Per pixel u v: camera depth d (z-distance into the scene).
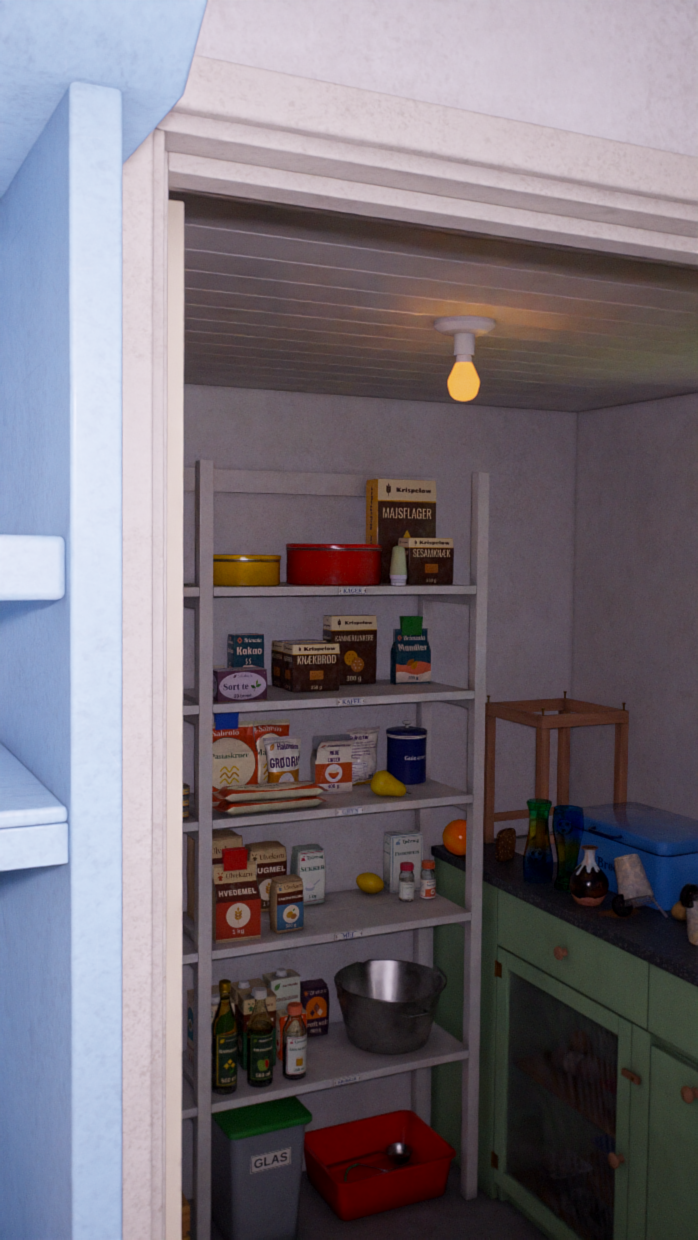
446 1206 3.096
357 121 0.645
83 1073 0.393
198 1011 2.758
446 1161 3.127
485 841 3.410
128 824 0.609
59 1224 0.414
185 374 2.828
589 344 2.355
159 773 0.627
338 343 2.374
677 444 3.133
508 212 0.740
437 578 3.064
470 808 3.078
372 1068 2.987
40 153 0.418
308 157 0.651
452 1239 2.948
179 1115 0.758
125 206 0.591
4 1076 0.523
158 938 0.632
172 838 0.746
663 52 0.749
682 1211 2.451
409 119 0.659
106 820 0.392
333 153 0.652
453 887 3.293
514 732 3.496
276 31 0.634
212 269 1.749
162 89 0.382
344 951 3.283
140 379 0.599
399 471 3.277
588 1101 2.754
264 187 0.671
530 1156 2.978
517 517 3.459
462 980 3.255
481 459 3.394
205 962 2.759
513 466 3.444
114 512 0.387
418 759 3.187
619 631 3.365
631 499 3.309
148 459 0.603
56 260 0.396
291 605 3.154
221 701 2.769
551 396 3.165
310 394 3.145
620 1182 2.636
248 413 3.070
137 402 0.599
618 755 3.272
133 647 0.605
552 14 0.711
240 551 3.081
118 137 0.381
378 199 0.699
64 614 0.392
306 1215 3.048
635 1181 2.589
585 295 1.901
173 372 0.729
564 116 0.719
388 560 3.129
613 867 2.930
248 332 2.262
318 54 0.645
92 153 0.378
